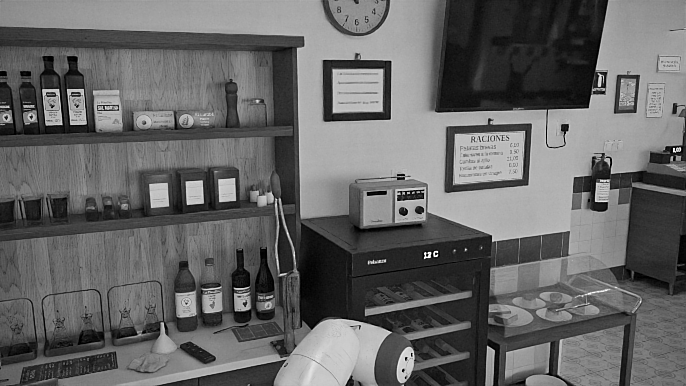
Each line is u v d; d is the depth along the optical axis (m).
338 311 2.130
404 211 2.289
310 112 2.473
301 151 2.487
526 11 2.646
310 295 2.400
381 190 2.260
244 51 2.298
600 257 5.394
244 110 2.338
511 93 2.754
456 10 2.500
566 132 3.065
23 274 2.114
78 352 2.092
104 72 2.108
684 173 4.998
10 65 1.986
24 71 1.919
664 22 5.214
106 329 2.267
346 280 2.038
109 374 1.933
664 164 5.162
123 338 2.144
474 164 2.843
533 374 3.275
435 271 2.129
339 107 2.504
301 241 2.449
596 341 4.235
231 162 2.353
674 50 5.325
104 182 2.172
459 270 2.173
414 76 2.646
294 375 0.959
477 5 2.534
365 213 2.254
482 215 2.939
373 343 1.075
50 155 2.083
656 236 5.197
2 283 2.091
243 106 2.334
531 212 3.066
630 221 5.436
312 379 0.952
